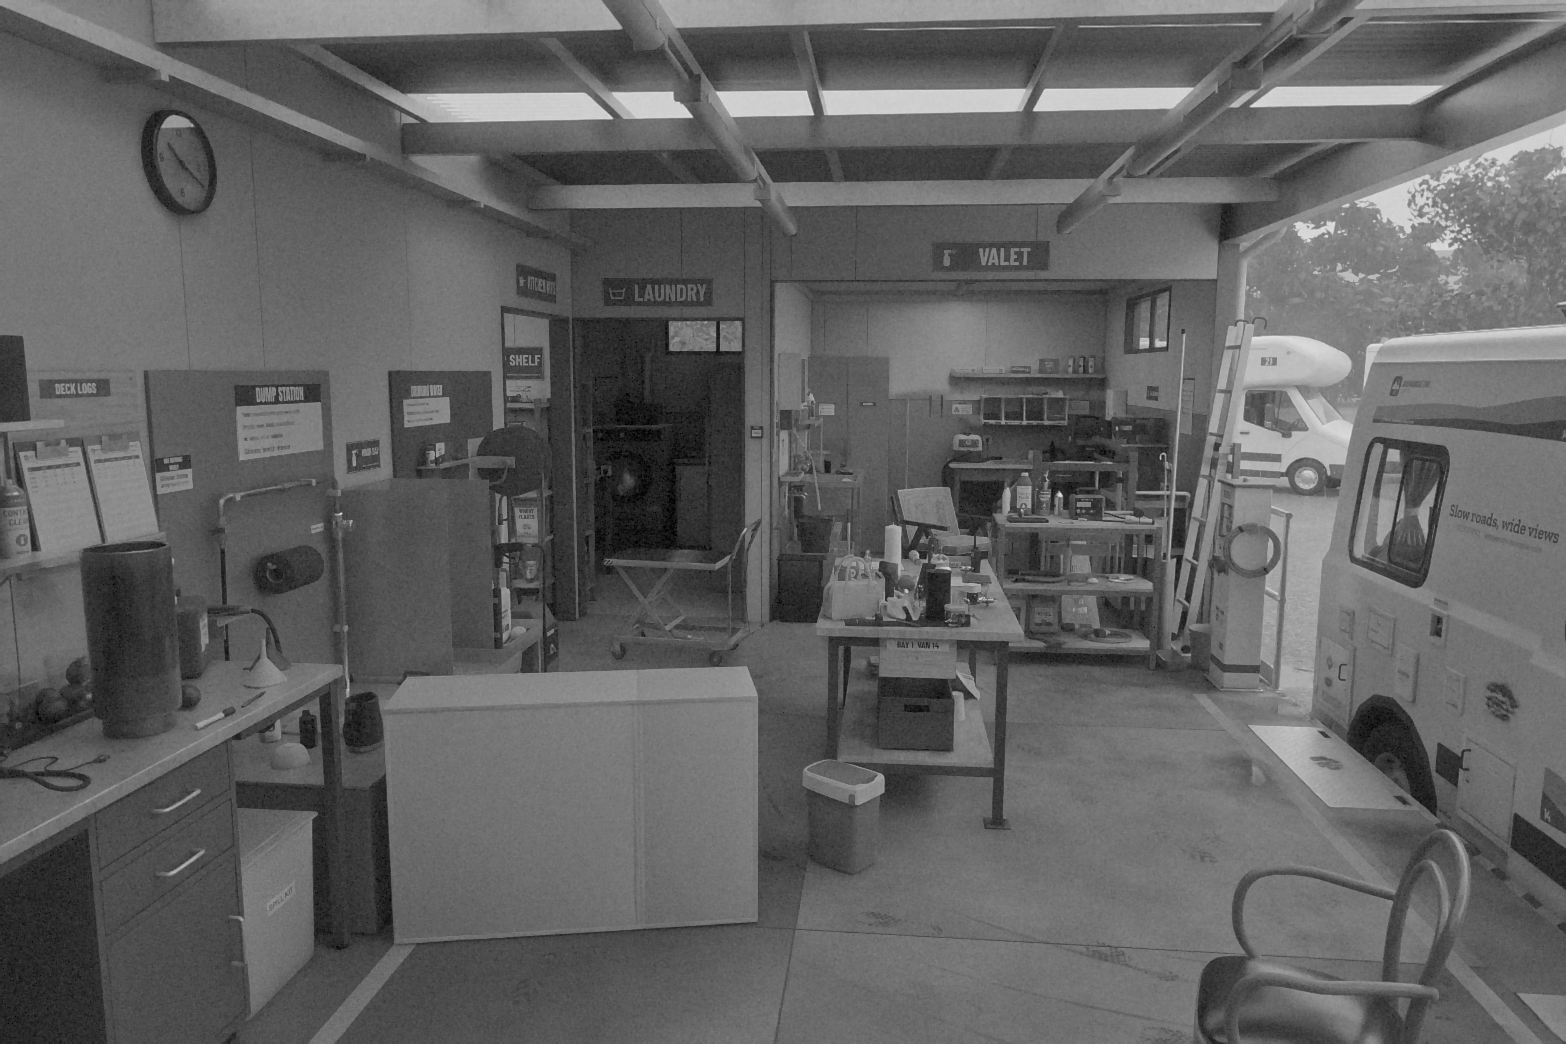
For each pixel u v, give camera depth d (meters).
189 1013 2.638
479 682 3.554
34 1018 2.370
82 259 2.993
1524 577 4.082
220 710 2.823
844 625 4.227
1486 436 4.466
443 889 3.371
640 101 4.956
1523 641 4.013
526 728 3.336
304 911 3.243
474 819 3.354
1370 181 4.970
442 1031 2.940
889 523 11.282
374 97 4.470
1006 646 4.179
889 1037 2.923
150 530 3.201
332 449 4.321
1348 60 4.135
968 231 7.216
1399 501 5.163
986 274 7.243
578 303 7.547
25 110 2.787
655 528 10.629
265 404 3.849
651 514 10.613
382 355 4.763
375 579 4.428
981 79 4.492
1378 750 5.193
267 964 3.056
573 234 7.014
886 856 4.013
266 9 3.215
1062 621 7.519
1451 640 4.506
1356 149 5.128
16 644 2.794
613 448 10.557
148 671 2.591
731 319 7.444
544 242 6.938
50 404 2.870
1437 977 1.937
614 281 7.496
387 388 4.816
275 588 3.784
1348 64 4.200
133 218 3.190
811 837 3.965
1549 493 3.993
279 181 3.942
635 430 10.506
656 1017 3.008
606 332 11.299
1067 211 6.389
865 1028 2.962
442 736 3.305
